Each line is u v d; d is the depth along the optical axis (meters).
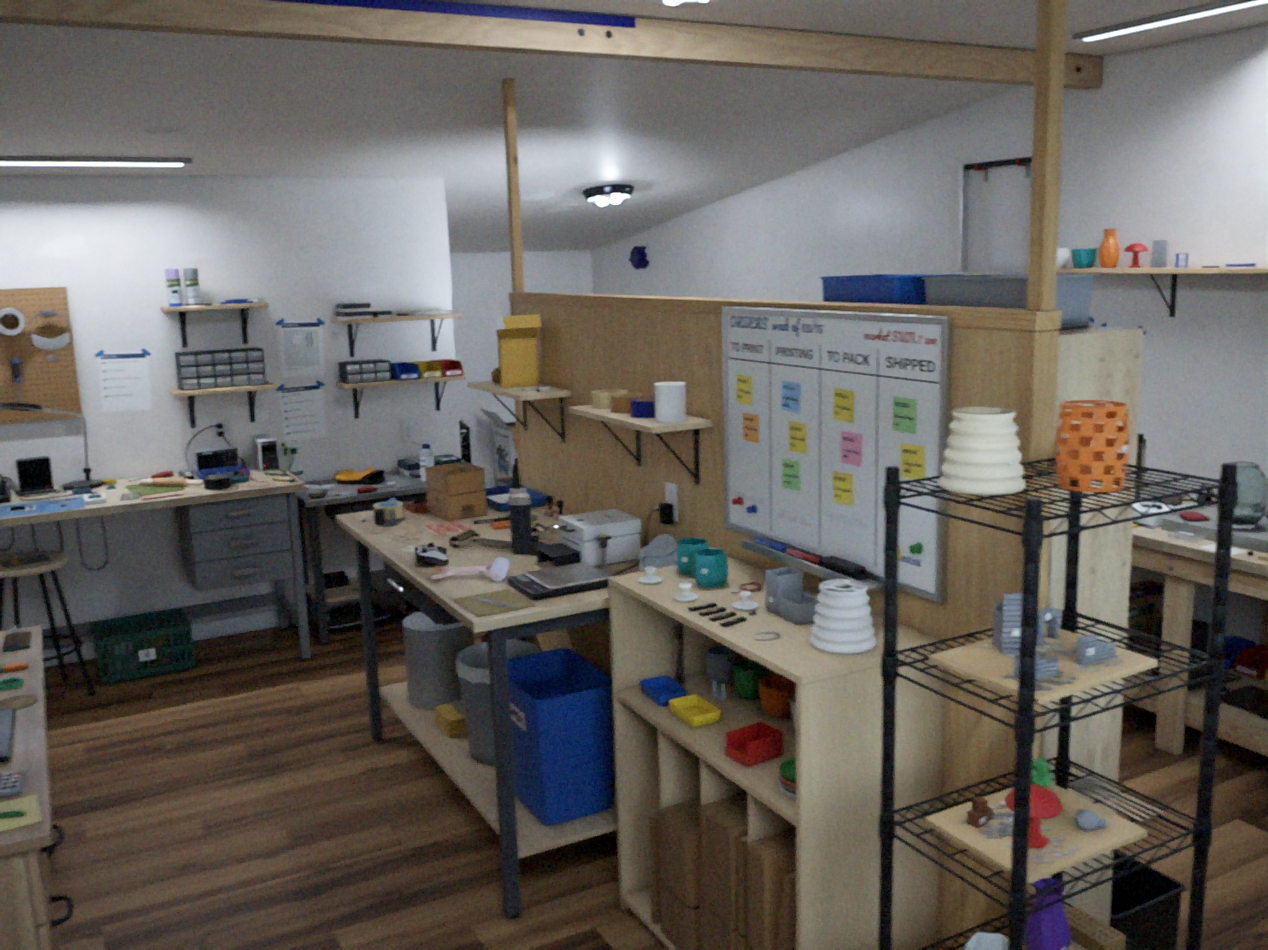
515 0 3.391
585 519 3.458
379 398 5.851
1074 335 2.184
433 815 3.754
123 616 5.362
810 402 2.749
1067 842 1.939
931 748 2.469
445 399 6.023
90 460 5.241
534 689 3.547
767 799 2.425
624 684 3.061
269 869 3.445
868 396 2.554
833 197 6.346
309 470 5.735
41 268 5.024
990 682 1.855
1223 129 4.261
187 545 5.108
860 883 2.429
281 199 5.467
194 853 3.552
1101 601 2.345
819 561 2.698
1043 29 2.037
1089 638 1.906
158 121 4.344
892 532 1.960
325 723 4.536
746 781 2.507
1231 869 3.282
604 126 5.119
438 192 5.831
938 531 2.395
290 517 5.125
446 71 4.080
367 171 5.549
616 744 3.081
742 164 6.284
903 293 2.586
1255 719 3.784
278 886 3.348
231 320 5.443
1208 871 3.276
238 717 4.621
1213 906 3.102
